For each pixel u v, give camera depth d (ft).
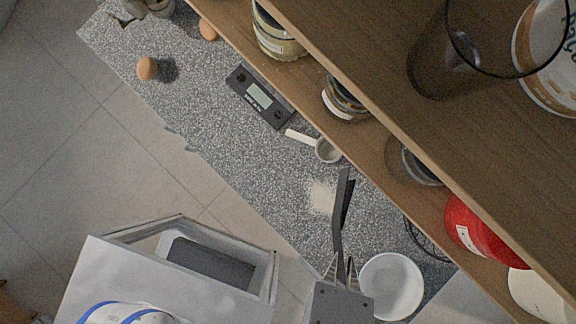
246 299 3.466
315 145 3.341
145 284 3.469
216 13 2.148
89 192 6.374
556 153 1.139
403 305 3.306
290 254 6.347
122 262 3.475
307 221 3.421
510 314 2.100
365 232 3.419
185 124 3.446
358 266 3.410
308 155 3.439
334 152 3.406
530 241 1.132
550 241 1.132
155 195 6.374
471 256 2.109
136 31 3.471
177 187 6.378
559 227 1.133
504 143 1.140
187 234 5.866
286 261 6.344
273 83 2.138
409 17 1.151
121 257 3.476
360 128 2.129
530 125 1.142
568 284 1.128
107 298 3.465
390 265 3.378
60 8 6.466
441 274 3.409
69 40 6.450
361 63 1.147
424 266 3.411
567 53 0.927
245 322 3.460
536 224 1.133
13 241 6.349
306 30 1.150
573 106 1.040
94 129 6.406
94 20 3.473
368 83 1.145
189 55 3.465
